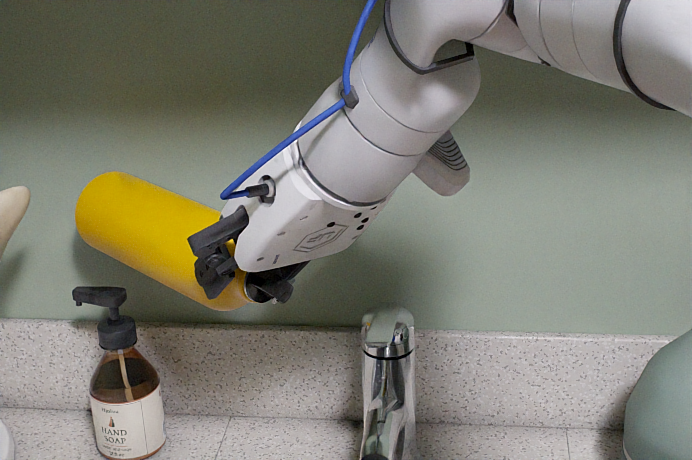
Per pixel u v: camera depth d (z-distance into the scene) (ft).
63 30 3.063
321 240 2.432
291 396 3.433
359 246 3.238
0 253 2.983
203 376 3.440
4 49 3.107
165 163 3.198
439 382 3.349
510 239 3.173
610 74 1.453
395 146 2.061
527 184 3.096
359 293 3.304
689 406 2.755
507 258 3.199
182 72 3.075
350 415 3.437
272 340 3.355
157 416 3.273
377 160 2.096
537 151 3.052
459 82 1.982
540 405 3.342
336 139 2.103
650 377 2.871
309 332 3.329
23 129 3.205
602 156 3.036
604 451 3.251
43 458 3.313
